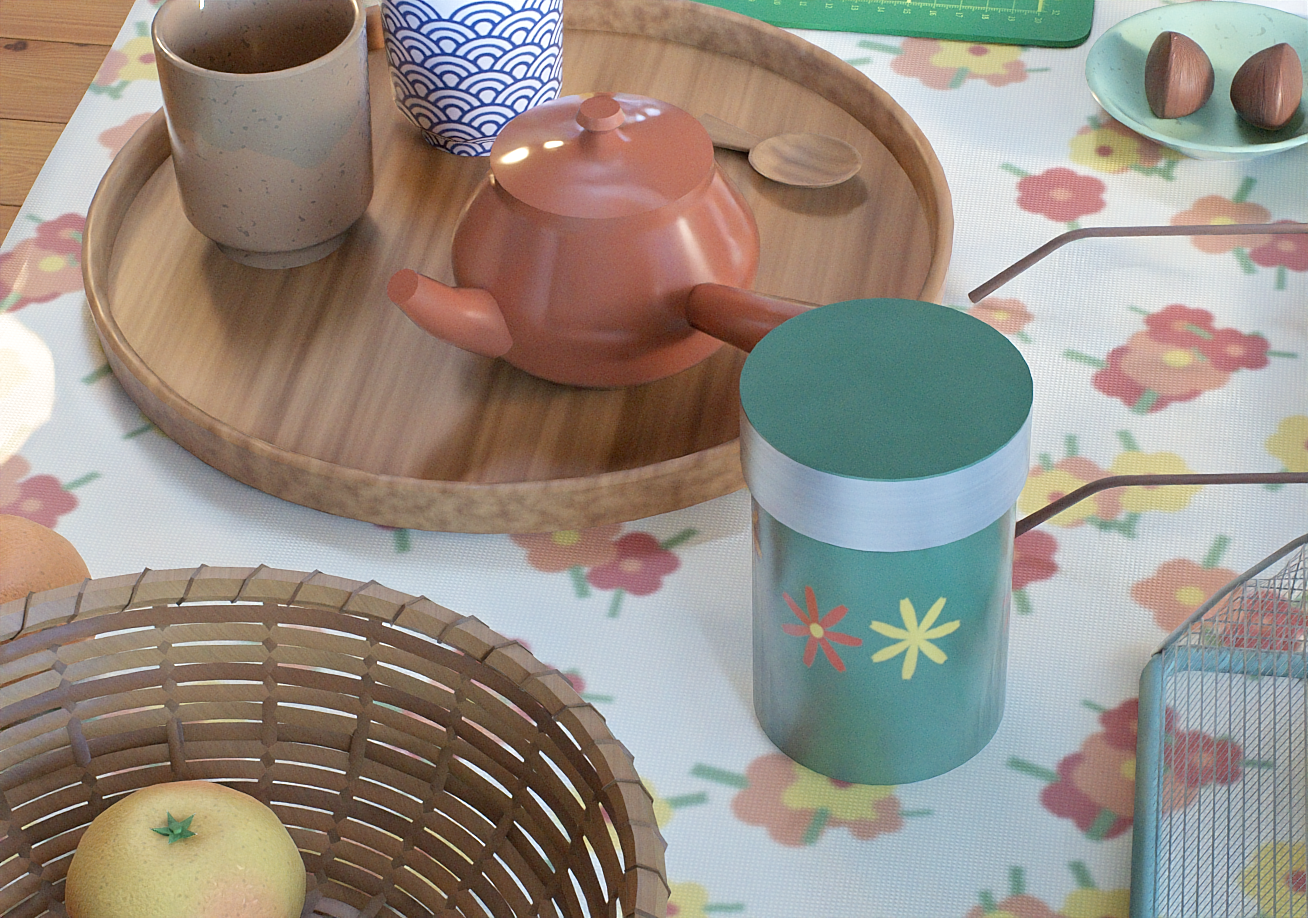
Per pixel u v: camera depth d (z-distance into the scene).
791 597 0.962
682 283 1.090
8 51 2.610
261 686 0.973
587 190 1.083
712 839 0.981
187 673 0.973
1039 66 1.287
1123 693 1.023
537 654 1.042
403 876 0.956
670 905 0.962
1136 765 0.994
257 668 0.972
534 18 1.197
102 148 1.260
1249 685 1.024
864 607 0.950
